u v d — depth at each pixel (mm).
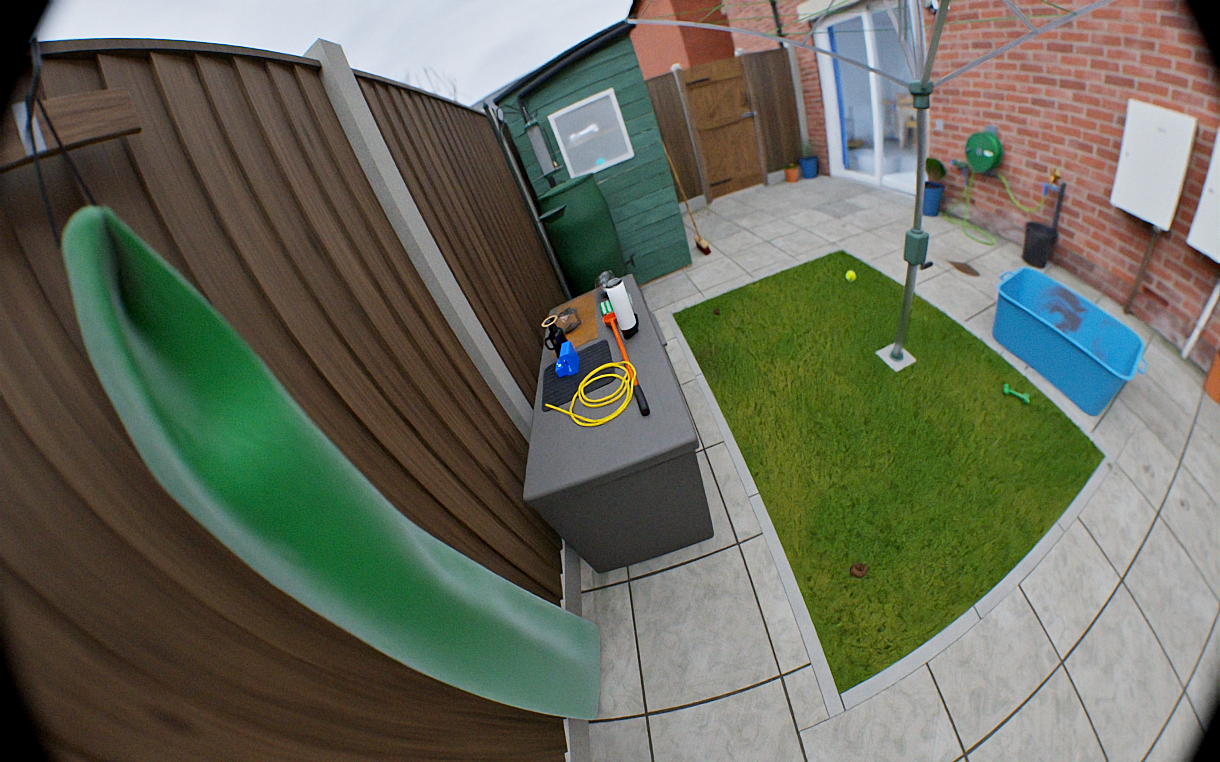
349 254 536
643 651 925
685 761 633
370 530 291
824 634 739
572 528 964
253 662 169
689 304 2393
